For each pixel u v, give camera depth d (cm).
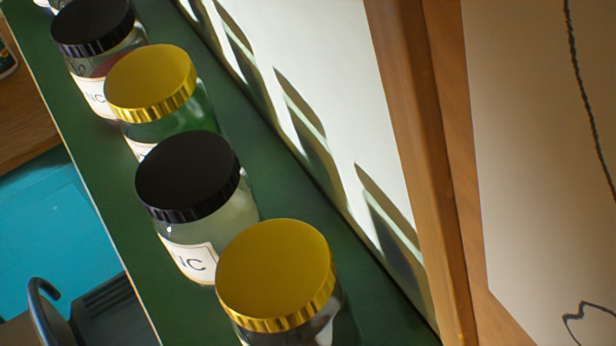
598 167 18.2
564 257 22.5
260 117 66.3
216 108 68.2
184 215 49.1
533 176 21.6
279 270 44.1
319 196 59.5
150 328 99.3
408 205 40.6
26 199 161.1
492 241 27.3
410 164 28.4
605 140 17.3
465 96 23.0
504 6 18.2
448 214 29.1
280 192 60.6
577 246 21.4
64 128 71.1
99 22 63.1
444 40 22.2
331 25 36.2
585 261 21.4
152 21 78.3
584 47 16.1
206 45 75.7
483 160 24.2
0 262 167.0
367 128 39.9
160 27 77.4
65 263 175.7
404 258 47.7
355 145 43.9
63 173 161.9
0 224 161.3
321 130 49.8
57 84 75.4
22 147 152.3
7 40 176.3
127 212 63.0
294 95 51.5
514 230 24.9
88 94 66.5
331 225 57.6
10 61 166.5
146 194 50.1
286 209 59.4
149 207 49.6
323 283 43.0
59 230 169.4
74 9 65.1
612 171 17.7
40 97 160.7
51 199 163.6
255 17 49.8
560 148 19.3
